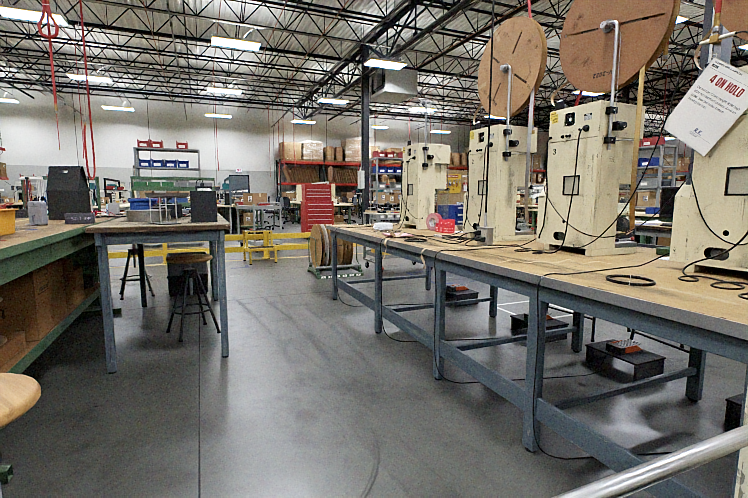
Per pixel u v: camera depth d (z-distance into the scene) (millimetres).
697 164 1593
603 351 2520
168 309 3859
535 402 1677
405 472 1594
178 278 4350
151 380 2381
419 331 2572
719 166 1526
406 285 4912
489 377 1953
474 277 2000
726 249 1518
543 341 1655
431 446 1760
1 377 914
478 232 2566
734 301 1185
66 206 2946
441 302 2321
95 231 2309
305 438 1816
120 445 1762
